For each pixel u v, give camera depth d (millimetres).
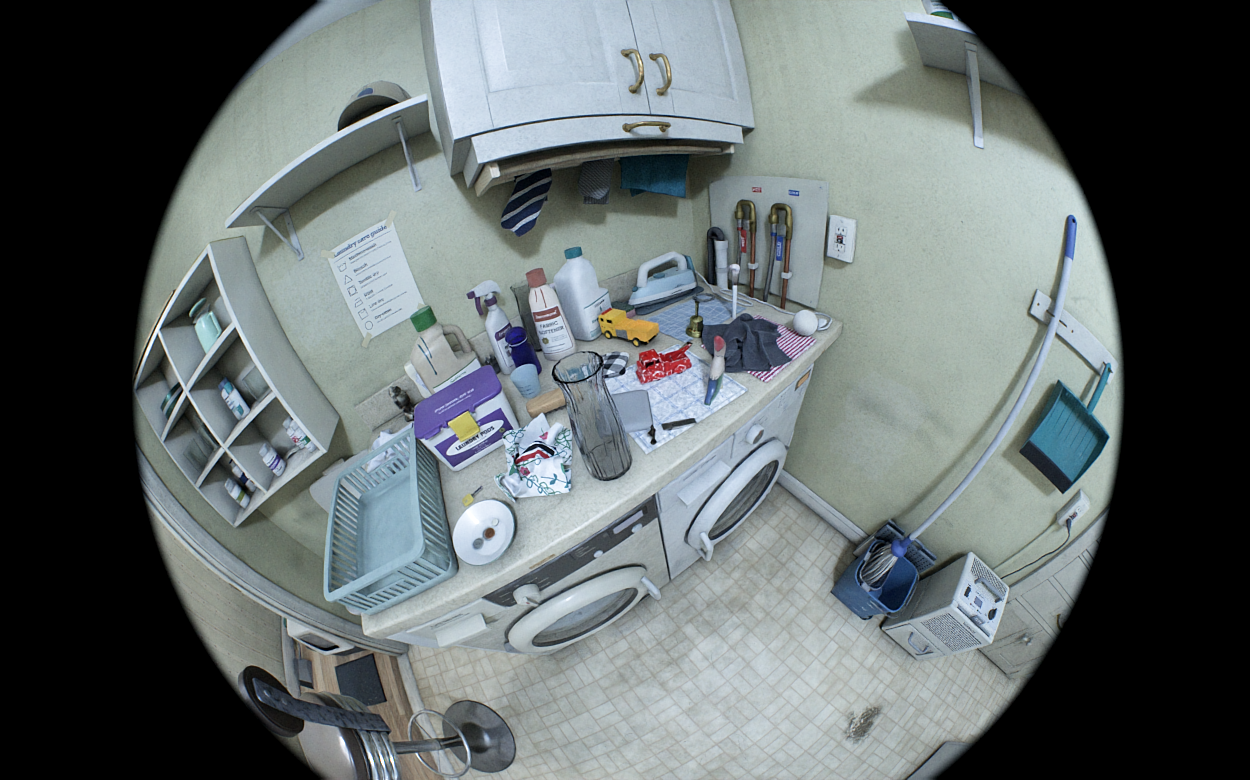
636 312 902
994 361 304
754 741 428
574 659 816
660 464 459
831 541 992
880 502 776
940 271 372
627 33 287
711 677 693
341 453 628
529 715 605
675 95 423
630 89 375
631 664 785
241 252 191
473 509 410
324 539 646
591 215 790
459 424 447
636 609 969
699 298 924
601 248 867
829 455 951
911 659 415
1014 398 260
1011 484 271
